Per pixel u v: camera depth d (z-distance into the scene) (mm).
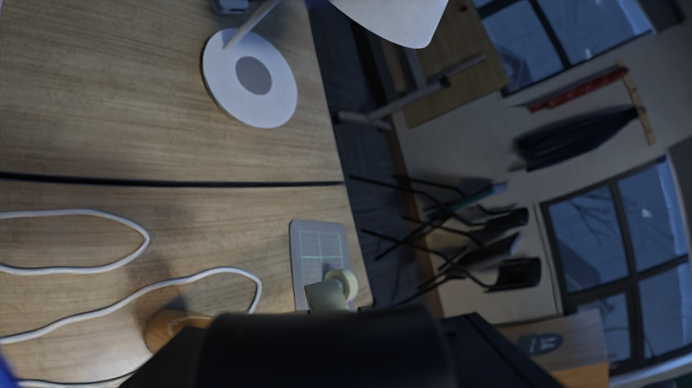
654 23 1252
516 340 1363
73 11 272
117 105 303
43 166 211
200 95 410
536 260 1553
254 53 505
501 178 1843
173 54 391
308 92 614
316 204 519
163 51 378
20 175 190
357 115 1951
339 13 2573
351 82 2288
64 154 234
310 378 54
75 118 255
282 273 411
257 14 402
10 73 194
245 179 424
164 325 209
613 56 1444
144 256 273
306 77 626
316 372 55
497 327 1704
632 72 1366
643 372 1049
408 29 312
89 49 285
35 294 162
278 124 492
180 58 399
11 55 196
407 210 2223
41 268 177
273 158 481
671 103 1201
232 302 333
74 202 230
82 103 265
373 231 1839
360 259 552
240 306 339
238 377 52
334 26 2409
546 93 1708
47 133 223
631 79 1360
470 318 101
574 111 1592
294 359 57
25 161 195
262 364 56
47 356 143
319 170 557
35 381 118
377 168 2136
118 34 324
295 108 566
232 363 55
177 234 315
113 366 191
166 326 205
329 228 517
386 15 293
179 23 414
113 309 217
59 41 252
